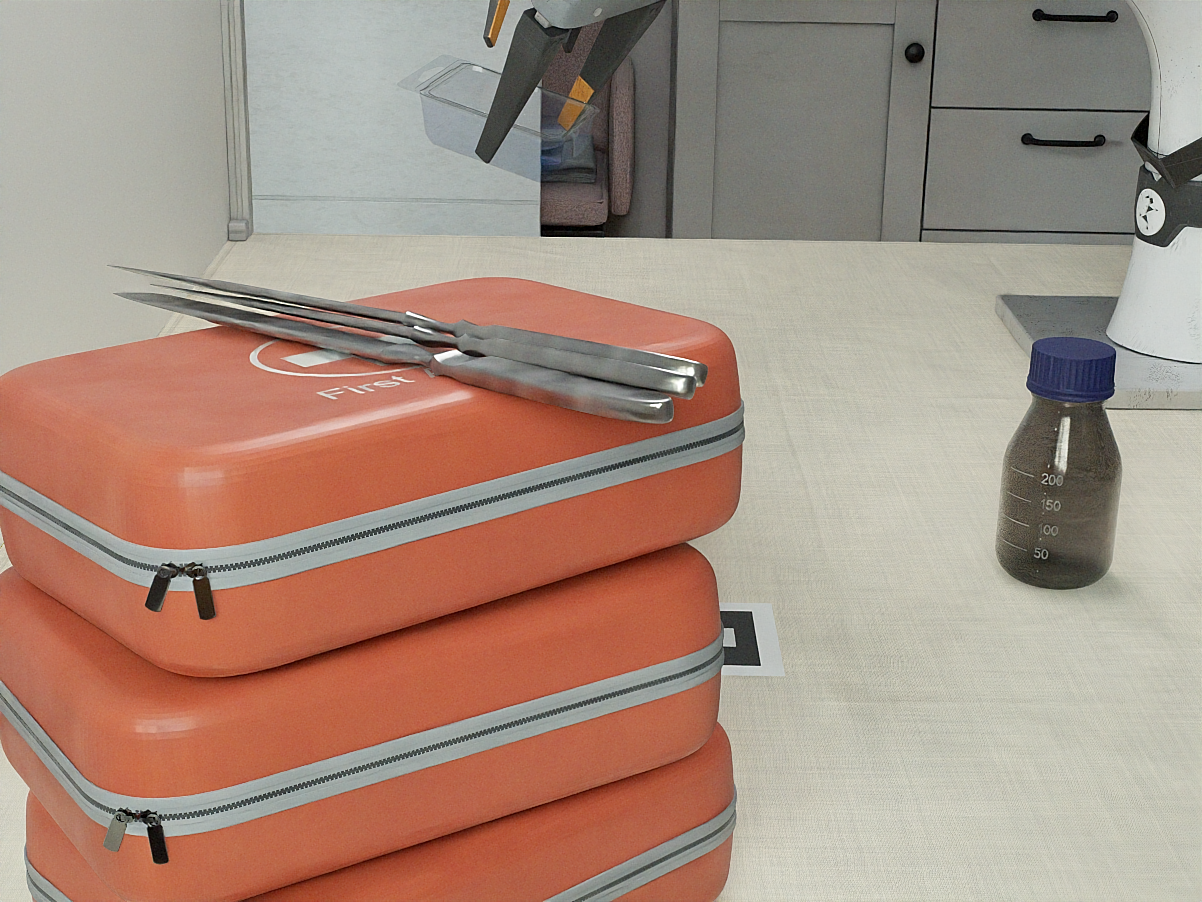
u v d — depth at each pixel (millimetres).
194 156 1788
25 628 718
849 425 1449
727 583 1167
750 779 943
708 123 3497
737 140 3514
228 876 664
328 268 1865
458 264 1888
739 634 1098
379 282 1818
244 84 1931
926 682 1046
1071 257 1957
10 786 924
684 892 802
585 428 705
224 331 789
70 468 670
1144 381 1507
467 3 2830
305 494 641
